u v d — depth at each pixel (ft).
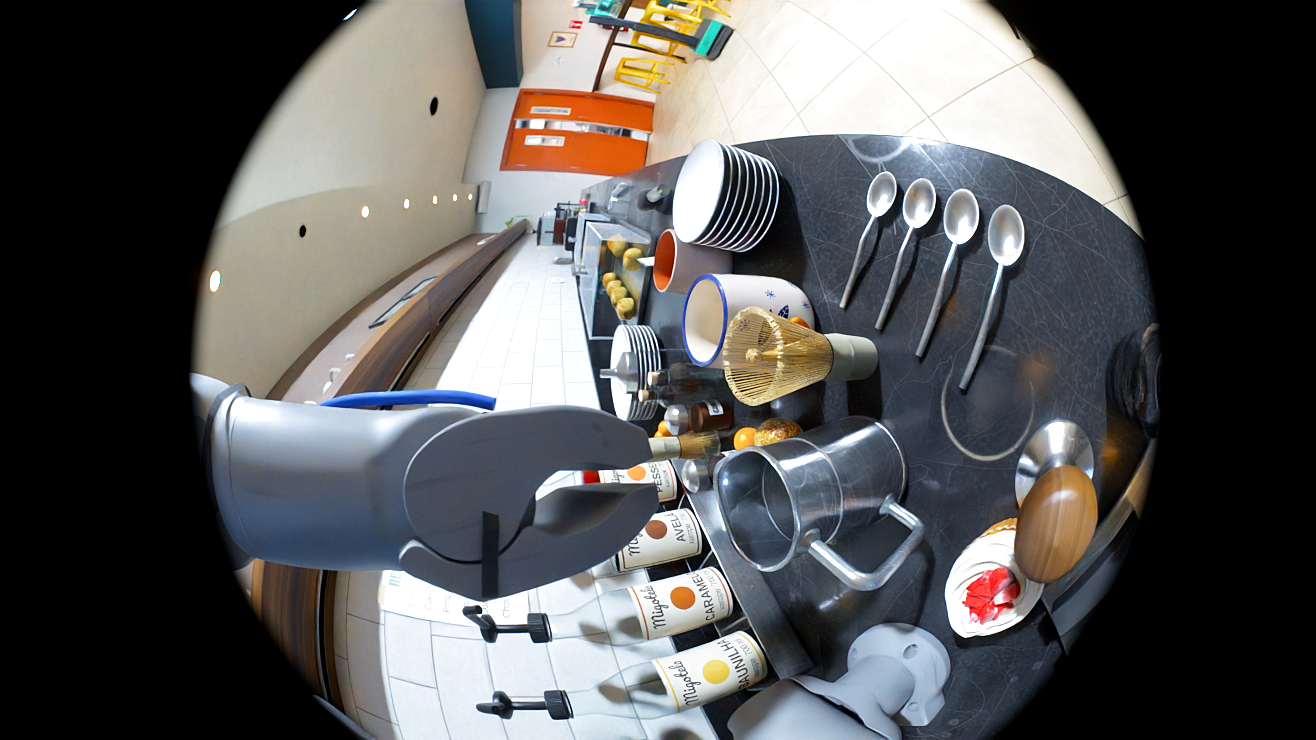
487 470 0.271
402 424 0.235
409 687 0.398
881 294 0.589
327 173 1.787
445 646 0.738
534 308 4.348
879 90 2.272
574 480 1.957
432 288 2.821
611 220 3.588
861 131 2.867
